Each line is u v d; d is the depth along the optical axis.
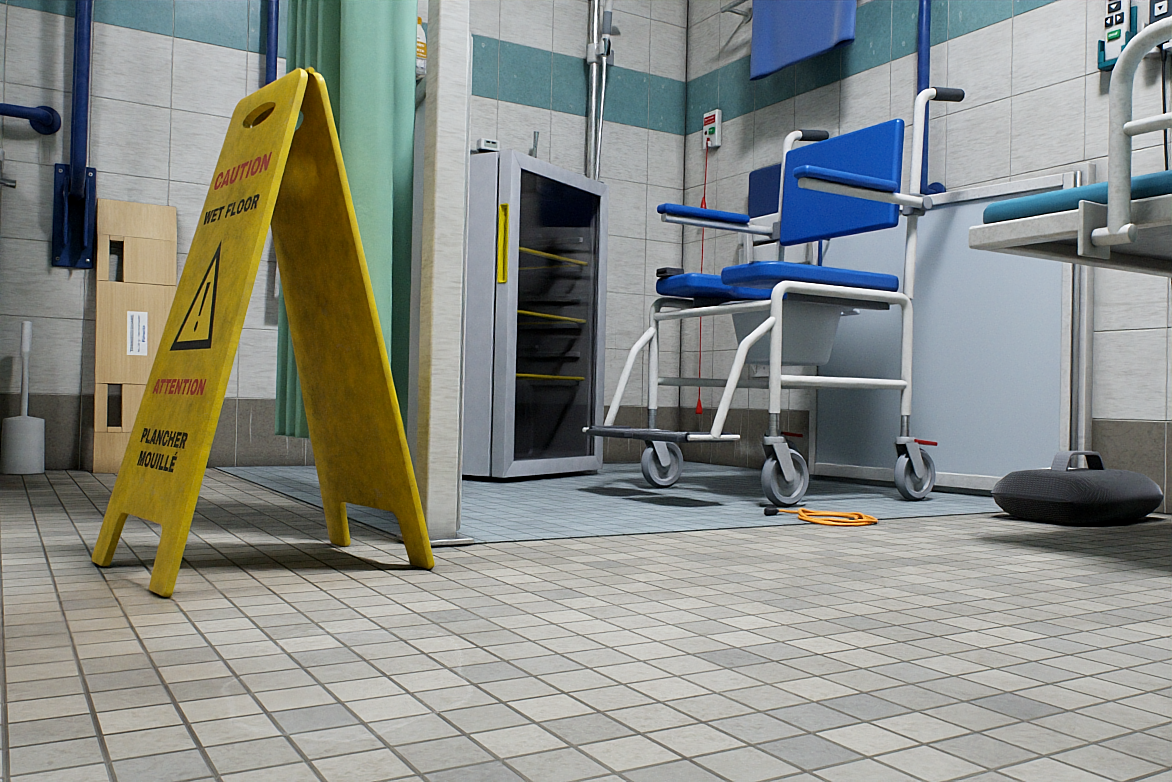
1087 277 2.332
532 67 3.434
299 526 1.667
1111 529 1.887
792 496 2.137
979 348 2.526
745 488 2.581
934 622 1.035
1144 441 2.232
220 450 2.900
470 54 1.540
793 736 0.671
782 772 0.604
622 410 3.619
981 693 0.781
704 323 3.631
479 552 1.433
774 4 3.155
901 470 2.308
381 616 1.006
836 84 3.091
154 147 2.812
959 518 2.018
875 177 2.409
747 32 3.469
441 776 0.585
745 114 3.467
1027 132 2.510
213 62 2.895
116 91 2.763
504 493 2.296
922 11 2.720
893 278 2.319
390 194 1.515
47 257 2.674
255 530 1.606
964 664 0.868
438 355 1.490
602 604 1.089
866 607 1.105
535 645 0.901
